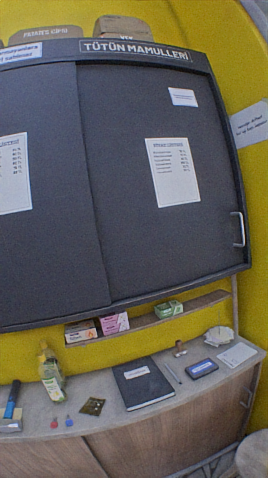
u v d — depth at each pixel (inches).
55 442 17.75
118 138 22.08
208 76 24.83
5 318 19.11
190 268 25.69
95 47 19.25
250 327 33.99
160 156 23.60
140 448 22.39
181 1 25.34
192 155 24.82
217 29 22.46
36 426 17.98
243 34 18.81
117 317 27.10
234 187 27.04
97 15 25.27
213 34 23.85
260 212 28.73
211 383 22.86
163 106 23.31
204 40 26.42
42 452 17.27
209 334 33.04
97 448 20.36
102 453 20.66
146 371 27.17
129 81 21.83
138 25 21.90
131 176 22.81
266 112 22.17
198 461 27.27
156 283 24.51
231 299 36.77
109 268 22.82
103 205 22.18
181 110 24.05
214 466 27.05
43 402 22.56
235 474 23.03
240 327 36.85
